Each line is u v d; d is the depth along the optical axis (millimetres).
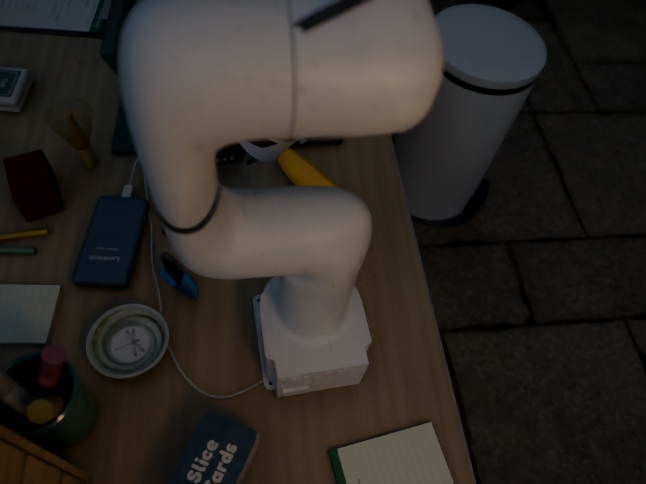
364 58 259
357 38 257
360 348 601
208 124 267
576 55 2315
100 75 886
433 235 1720
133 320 657
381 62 261
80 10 959
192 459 535
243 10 249
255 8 251
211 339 666
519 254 1719
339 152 855
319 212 439
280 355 586
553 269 1703
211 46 246
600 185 1920
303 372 579
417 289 737
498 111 1330
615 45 2388
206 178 335
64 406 522
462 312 1582
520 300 1628
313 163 837
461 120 1359
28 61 884
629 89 2232
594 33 2419
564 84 2202
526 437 1406
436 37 270
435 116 1392
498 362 1510
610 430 1442
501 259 1699
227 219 417
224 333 672
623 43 2403
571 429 1431
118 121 821
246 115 266
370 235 467
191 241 380
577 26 2433
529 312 1609
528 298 1639
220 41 246
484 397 1451
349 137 875
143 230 723
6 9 938
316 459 605
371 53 259
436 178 1558
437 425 641
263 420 621
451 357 1504
